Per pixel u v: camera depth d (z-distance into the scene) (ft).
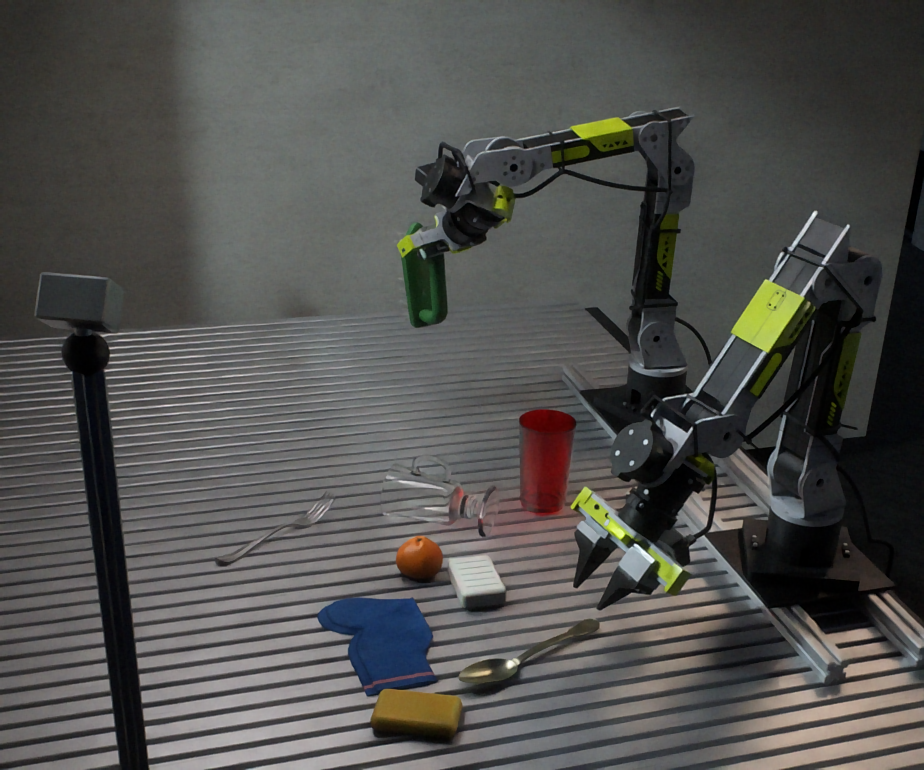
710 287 11.232
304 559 5.775
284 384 7.366
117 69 8.848
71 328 2.623
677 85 10.273
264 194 9.573
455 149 6.182
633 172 10.490
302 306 10.069
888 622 5.471
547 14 9.666
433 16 9.394
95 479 2.749
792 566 5.636
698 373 11.602
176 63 8.957
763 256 11.269
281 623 5.332
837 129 10.939
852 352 5.229
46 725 4.692
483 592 5.471
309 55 9.228
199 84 9.070
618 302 10.994
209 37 8.951
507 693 5.017
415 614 5.384
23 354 7.516
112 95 8.913
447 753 4.726
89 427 2.693
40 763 4.516
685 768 4.707
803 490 5.437
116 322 2.614
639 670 5.198
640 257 6.699
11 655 5.042
